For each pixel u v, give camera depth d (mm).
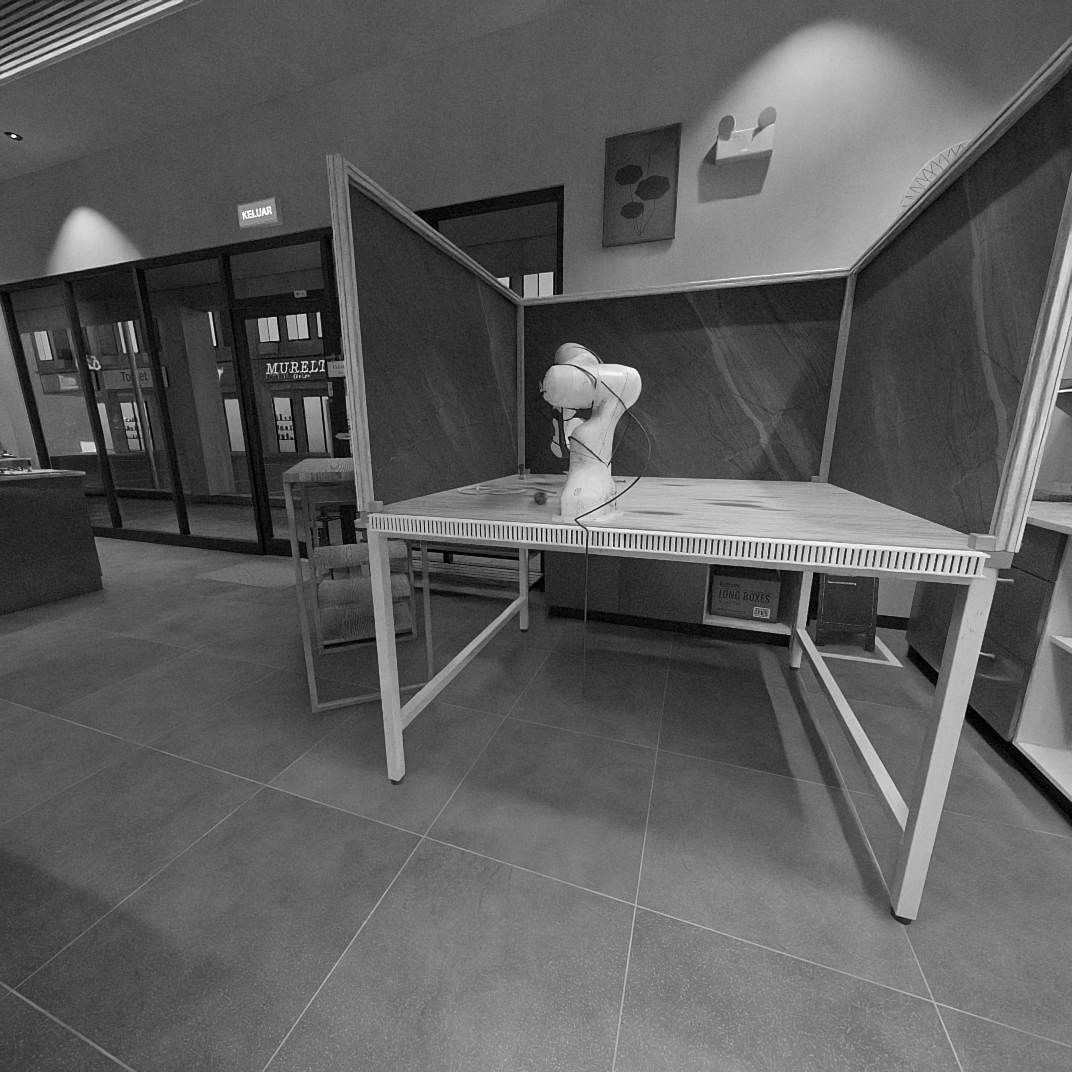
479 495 1618
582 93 2632
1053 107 836
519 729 1783
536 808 1408
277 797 1450
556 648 2453
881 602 2692
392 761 1479
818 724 1815
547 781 1517
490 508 1340
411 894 1146
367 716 1864
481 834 1317
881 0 2155
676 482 2048
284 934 1054
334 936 1050
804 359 1979
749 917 1092
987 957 1009
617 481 2035
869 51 2206
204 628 2701
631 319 2157
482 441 2021
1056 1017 905
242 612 2942
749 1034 879
